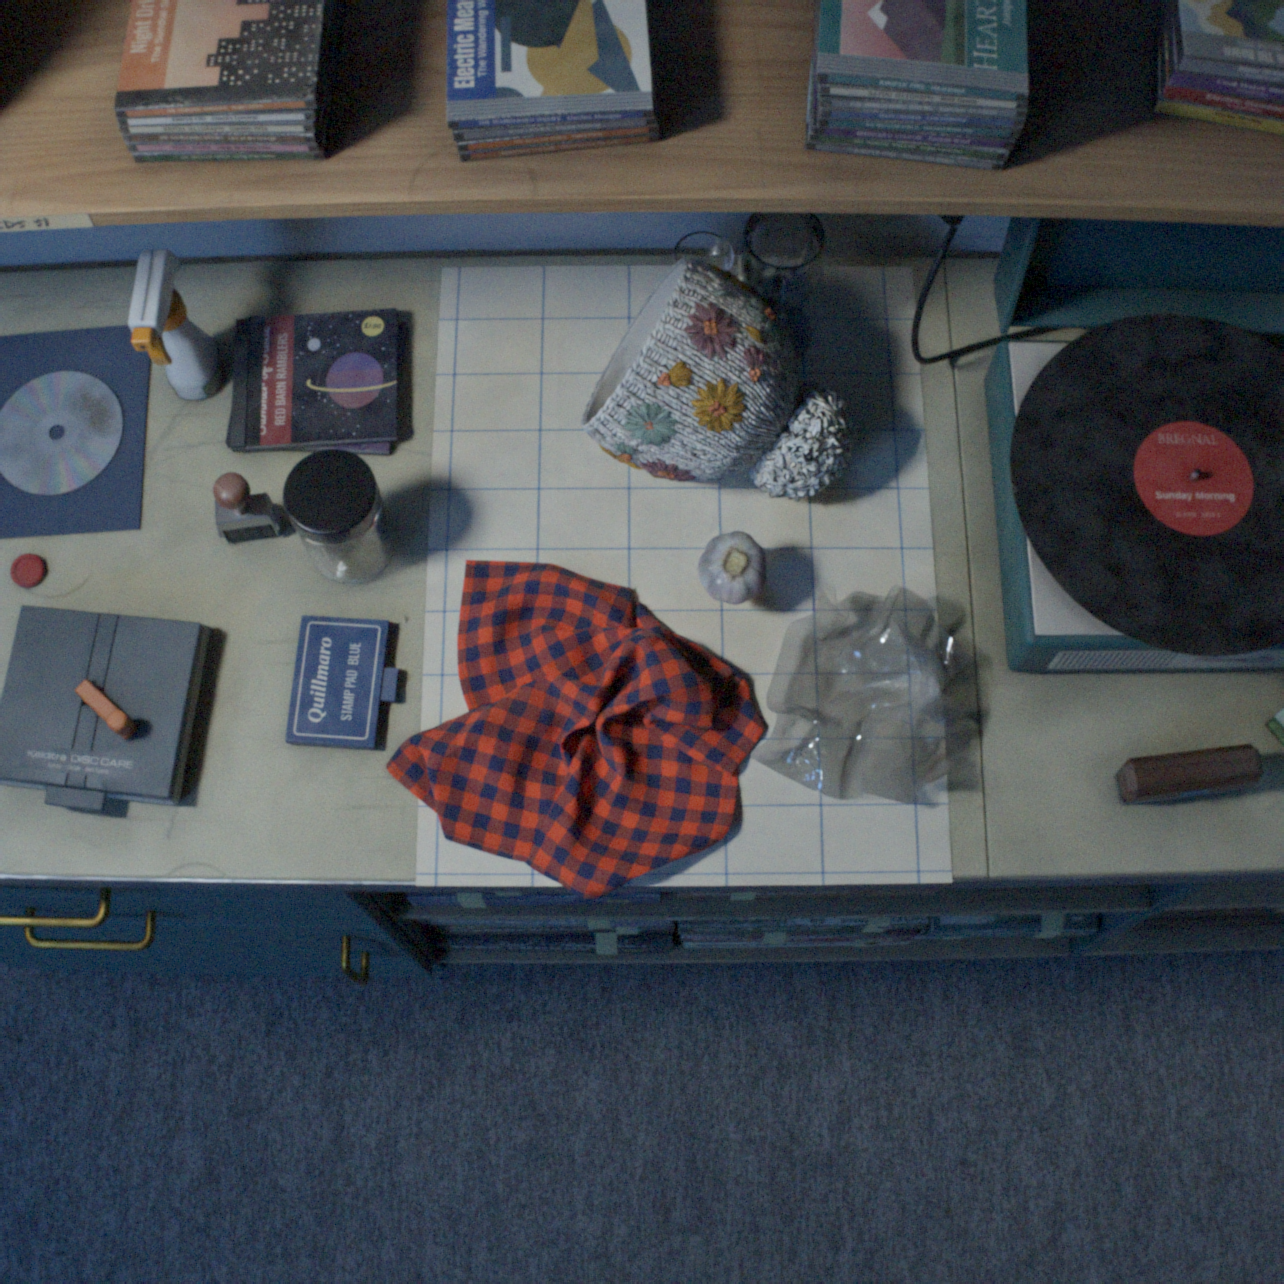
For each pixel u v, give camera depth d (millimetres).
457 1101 2015
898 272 1469
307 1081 2021
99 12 1070
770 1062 2032
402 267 1471
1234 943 1986
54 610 1331
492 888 1313
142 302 1270
